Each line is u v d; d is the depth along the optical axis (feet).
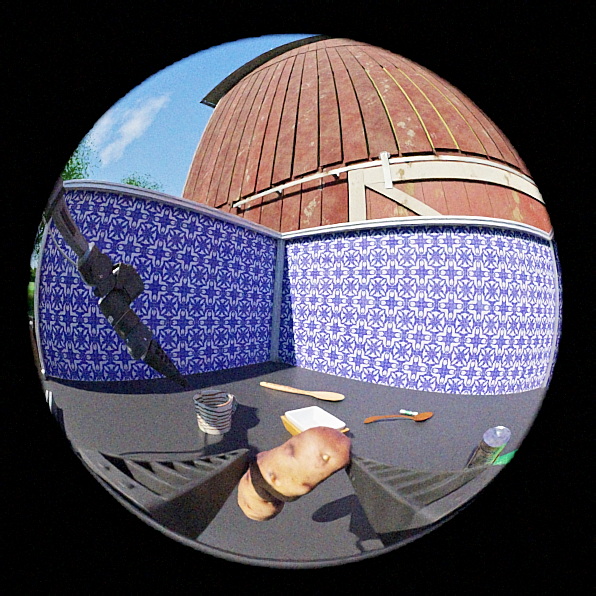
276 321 3.630
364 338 2.813
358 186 4.557
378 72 3.815
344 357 2.970
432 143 3.469
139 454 0.795
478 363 1.846
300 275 3.495
